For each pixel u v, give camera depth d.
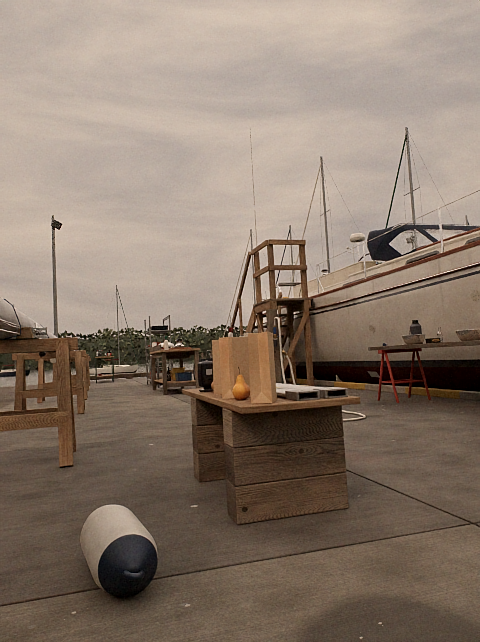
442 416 4.398
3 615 1.276
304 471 1.947
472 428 3.694
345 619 1.169
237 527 1.837
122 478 2.710
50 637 1.161
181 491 2.378
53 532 1.892
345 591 1.305
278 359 5.582
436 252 6.900
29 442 4.191
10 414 3.455
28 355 6.460
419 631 1.103
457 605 1.204
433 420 4.192
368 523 1.804
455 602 1.219
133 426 4.860
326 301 8.623
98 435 4.381
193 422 2.625
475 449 2.960
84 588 1.405
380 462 2.757
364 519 1.848
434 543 1.589
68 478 2.780
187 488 2.427
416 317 6.316
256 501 1.884
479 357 5.557
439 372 6.306
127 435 4.287
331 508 1.964
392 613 1.184
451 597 1.244
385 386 7.131
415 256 7.371
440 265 5.842
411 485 2.267
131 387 12.265
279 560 1.523
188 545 1.686
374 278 7.131
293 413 1.955
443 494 2.104
